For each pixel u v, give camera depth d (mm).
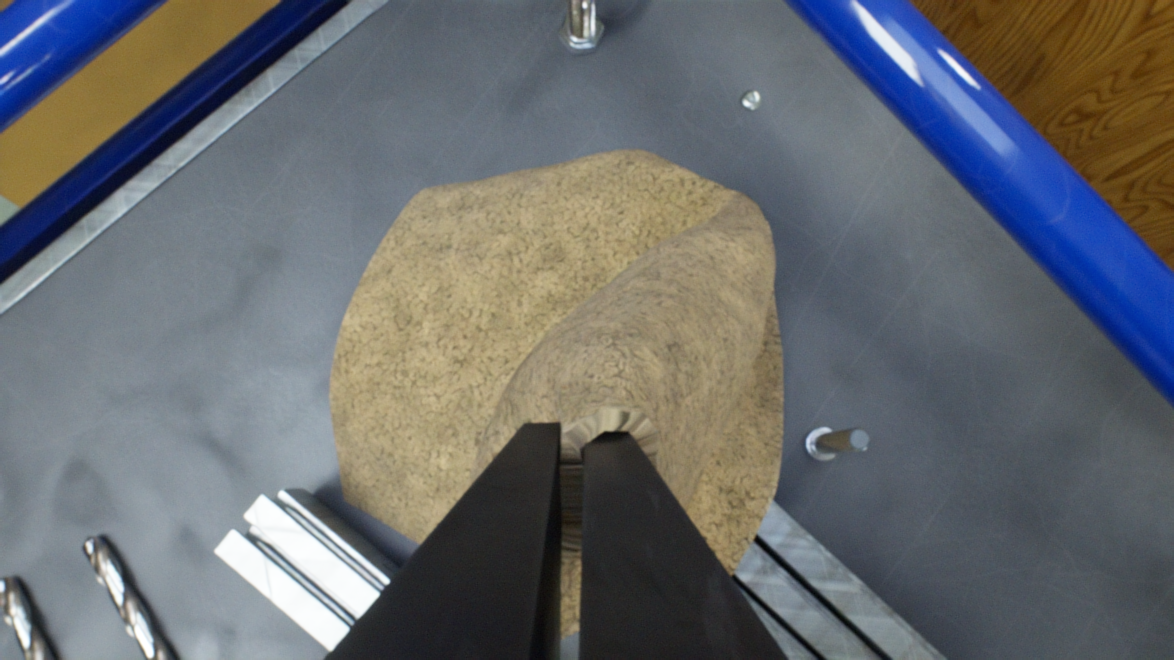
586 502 127
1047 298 376
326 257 377
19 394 369
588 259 333
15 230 395
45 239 396
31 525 362
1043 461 366
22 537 361
